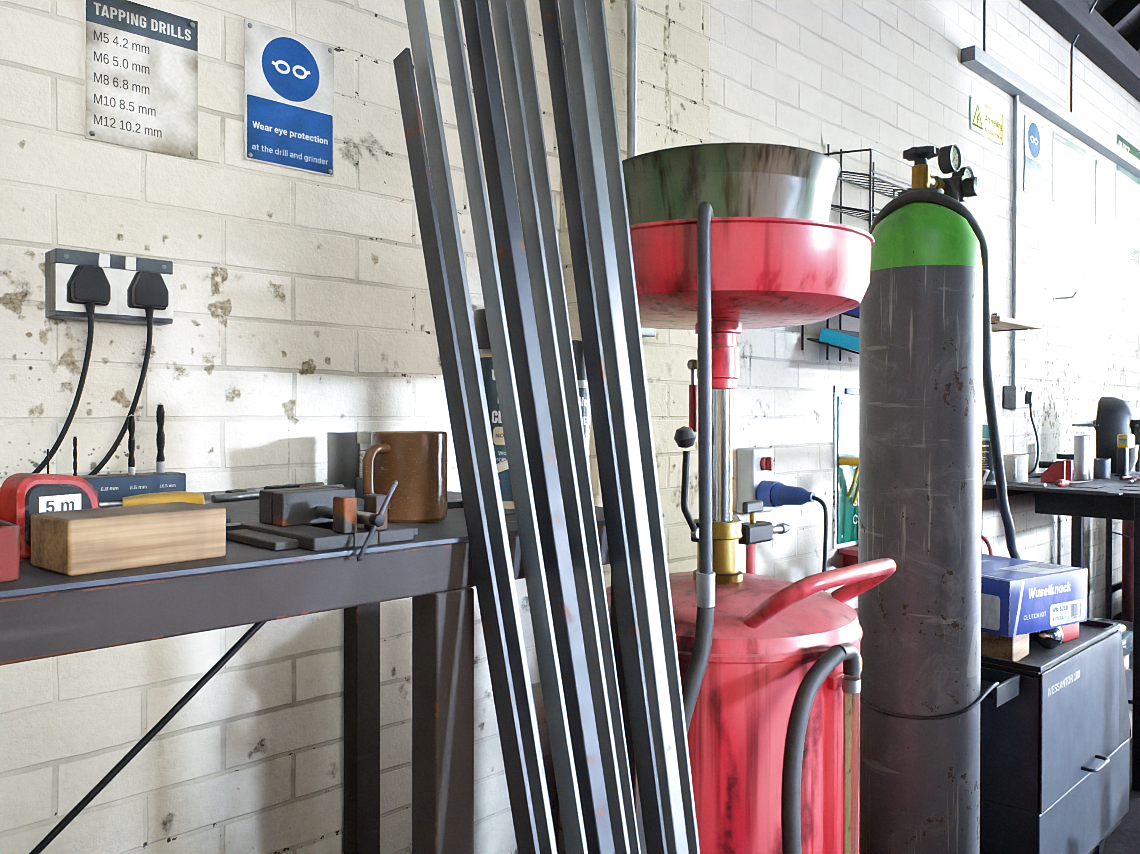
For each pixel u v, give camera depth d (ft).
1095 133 13.312
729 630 3.775
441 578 2.760
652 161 3.973
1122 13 13.648
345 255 4.908
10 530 2.039
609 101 3.492
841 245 3.818
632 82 5.872
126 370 4.132
